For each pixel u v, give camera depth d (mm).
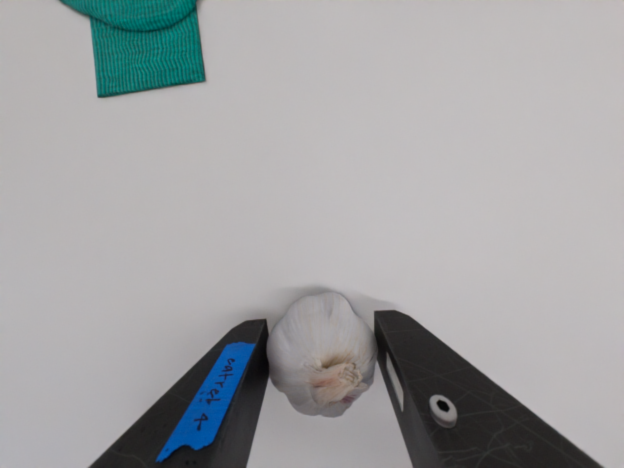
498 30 121
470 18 121
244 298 113
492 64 120
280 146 117
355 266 114
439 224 115
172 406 57
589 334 112
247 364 69
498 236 115
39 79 119
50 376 111
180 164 117
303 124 118
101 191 116
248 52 120
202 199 116
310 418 110
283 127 118
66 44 120
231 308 113
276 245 114
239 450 57
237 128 118
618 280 113
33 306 113
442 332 112
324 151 117
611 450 109
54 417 110
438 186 116
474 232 115
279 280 114
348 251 114
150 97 119
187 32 117
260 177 116
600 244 114
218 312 113
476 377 58
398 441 109
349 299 113
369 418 110
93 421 110
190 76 116
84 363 111
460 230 115
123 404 110
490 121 118
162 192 116
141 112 118
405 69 119
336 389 63
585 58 120
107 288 113
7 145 117
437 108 118
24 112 118
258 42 120
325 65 120
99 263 114
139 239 115
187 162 117
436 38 120
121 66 116
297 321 80
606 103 118
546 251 114
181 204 116
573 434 109
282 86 119
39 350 112
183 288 113
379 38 120
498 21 121
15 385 111
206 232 115
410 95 119
